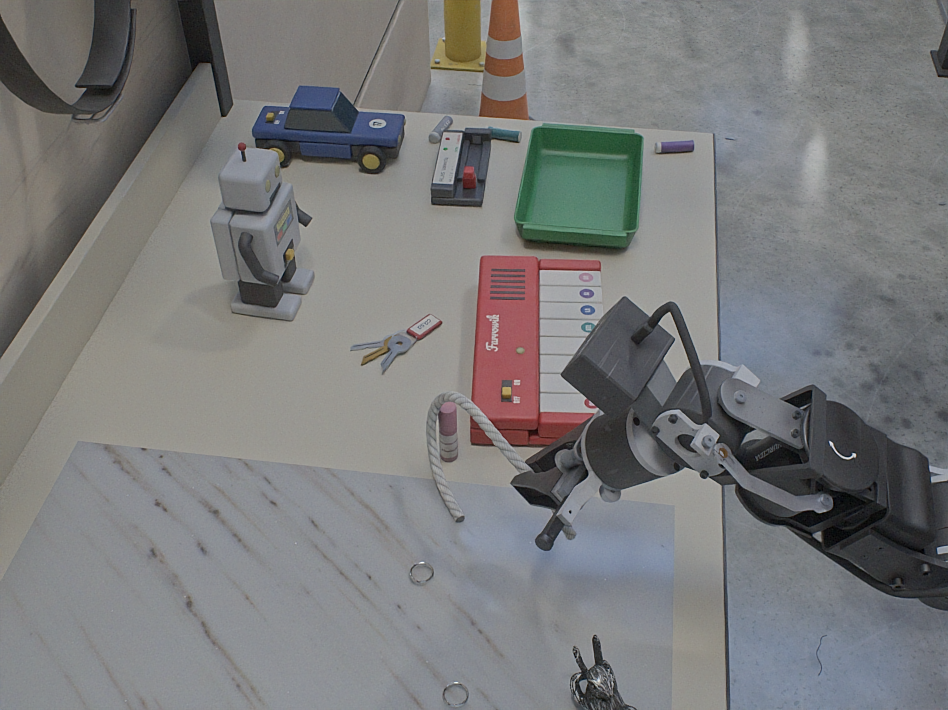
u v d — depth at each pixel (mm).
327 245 1220
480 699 812
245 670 831
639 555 906
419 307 1142
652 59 3260
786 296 2462
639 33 3380
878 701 1737
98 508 946
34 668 833
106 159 1189
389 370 1074
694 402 678
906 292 2470
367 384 1060
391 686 820
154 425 1022
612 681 778
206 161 1345
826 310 2426
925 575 717
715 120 3008
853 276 2512
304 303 1148
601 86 3146
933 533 703
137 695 816
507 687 819
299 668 832
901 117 3014
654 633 852
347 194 1292
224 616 866
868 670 1777
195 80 1332
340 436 1010
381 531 926
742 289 2481
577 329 1067
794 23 3423
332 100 1298
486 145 1335
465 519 935
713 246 1215
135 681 824
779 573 1916
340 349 1096
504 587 884
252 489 960
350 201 1282
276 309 1122
